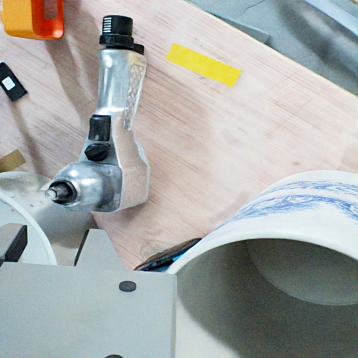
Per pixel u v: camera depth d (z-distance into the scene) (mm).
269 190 431
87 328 174
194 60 503
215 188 524
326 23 1302
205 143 518
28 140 582
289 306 487
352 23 1160
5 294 187
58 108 561
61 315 179
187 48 503
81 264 241
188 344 354
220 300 421
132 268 574
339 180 427
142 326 177
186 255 301
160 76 518
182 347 346
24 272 202
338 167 482
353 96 466
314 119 480
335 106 472
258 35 1258
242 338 407
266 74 485
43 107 567
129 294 194
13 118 582
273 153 499
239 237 288
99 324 176
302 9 1313
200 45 499
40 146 578
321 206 337
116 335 172
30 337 167
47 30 544
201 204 533
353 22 1159
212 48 496
